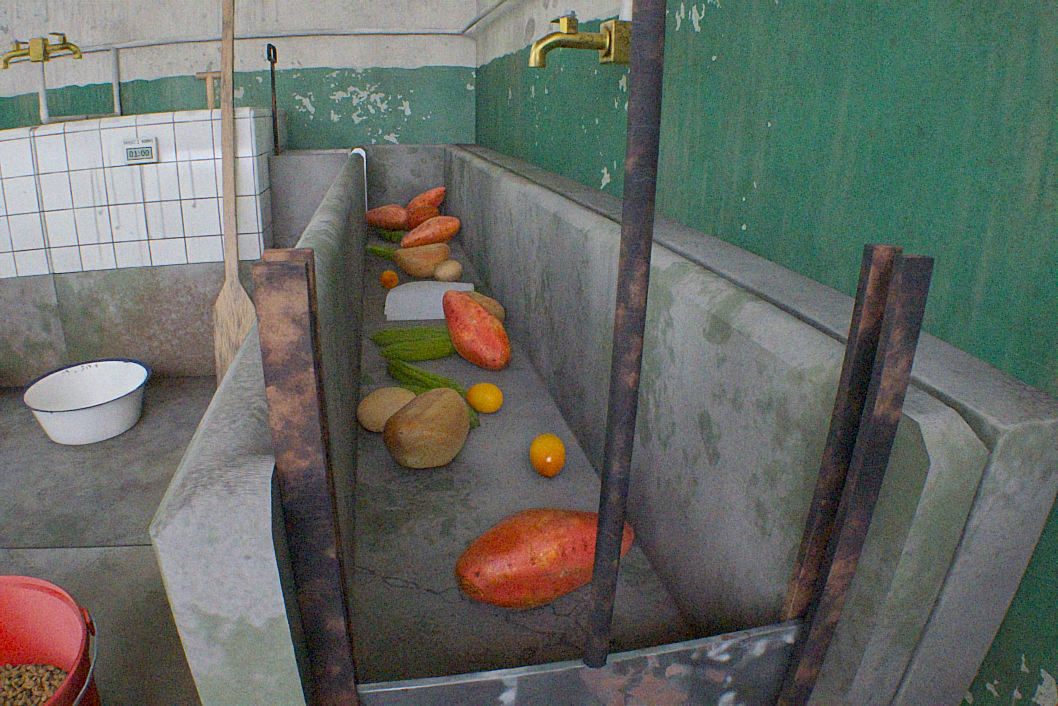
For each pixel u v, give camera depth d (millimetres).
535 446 821
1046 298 335
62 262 1771
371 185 2526
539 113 1540
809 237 577
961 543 325
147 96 2278
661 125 877
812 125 554
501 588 565
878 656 343
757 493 458
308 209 2061
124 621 1000
